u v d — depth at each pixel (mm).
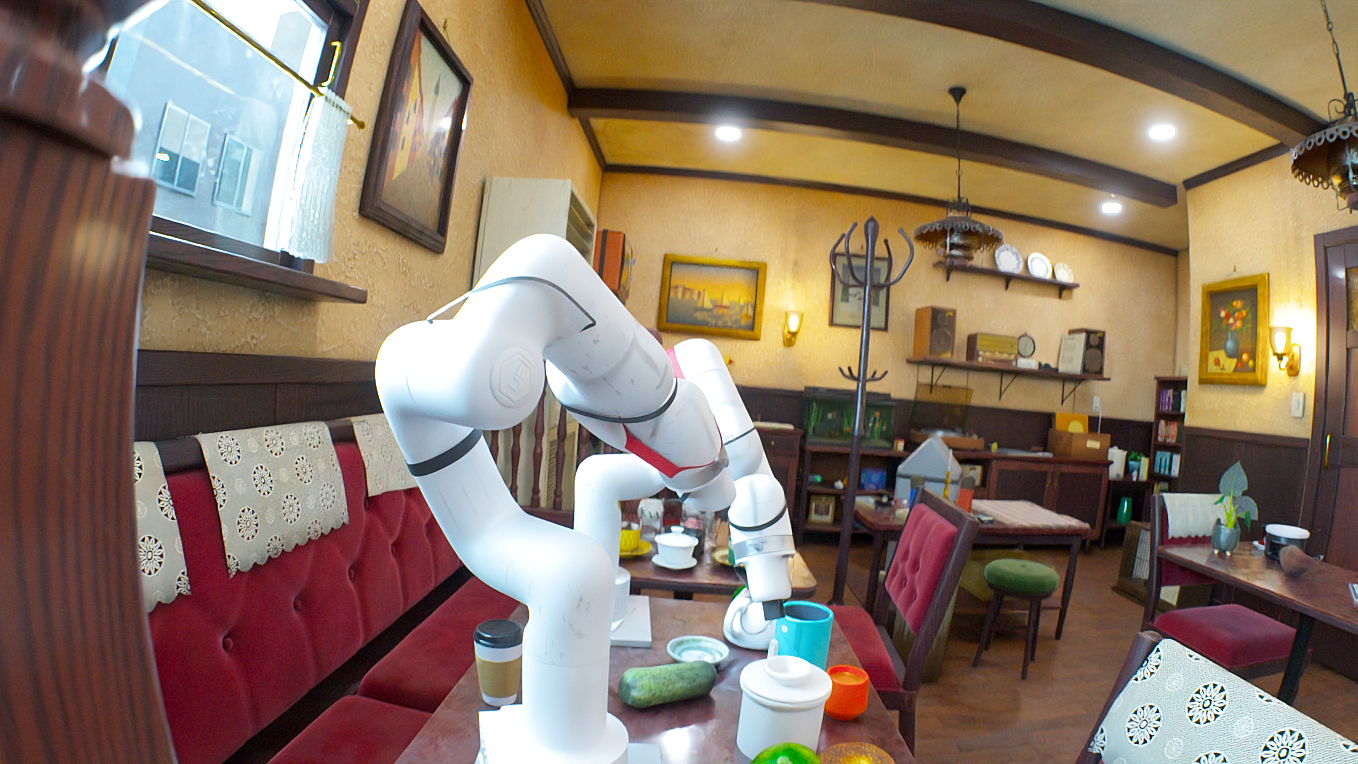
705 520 1748
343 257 1199
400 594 1274
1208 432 2732
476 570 527
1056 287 4306
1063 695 1855
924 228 2533
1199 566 1443
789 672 673
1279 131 1836
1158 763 462
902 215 4286
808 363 4304
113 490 88
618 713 707
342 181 1145
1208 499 1777
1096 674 1998
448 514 513
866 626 1617
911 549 1590
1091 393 4327
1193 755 432
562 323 442
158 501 604
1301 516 1989
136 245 90
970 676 2070
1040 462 3858
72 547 76
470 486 521
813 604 850
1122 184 3025
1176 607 2497
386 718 902
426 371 397
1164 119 2317
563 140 3037
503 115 2090
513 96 2161
